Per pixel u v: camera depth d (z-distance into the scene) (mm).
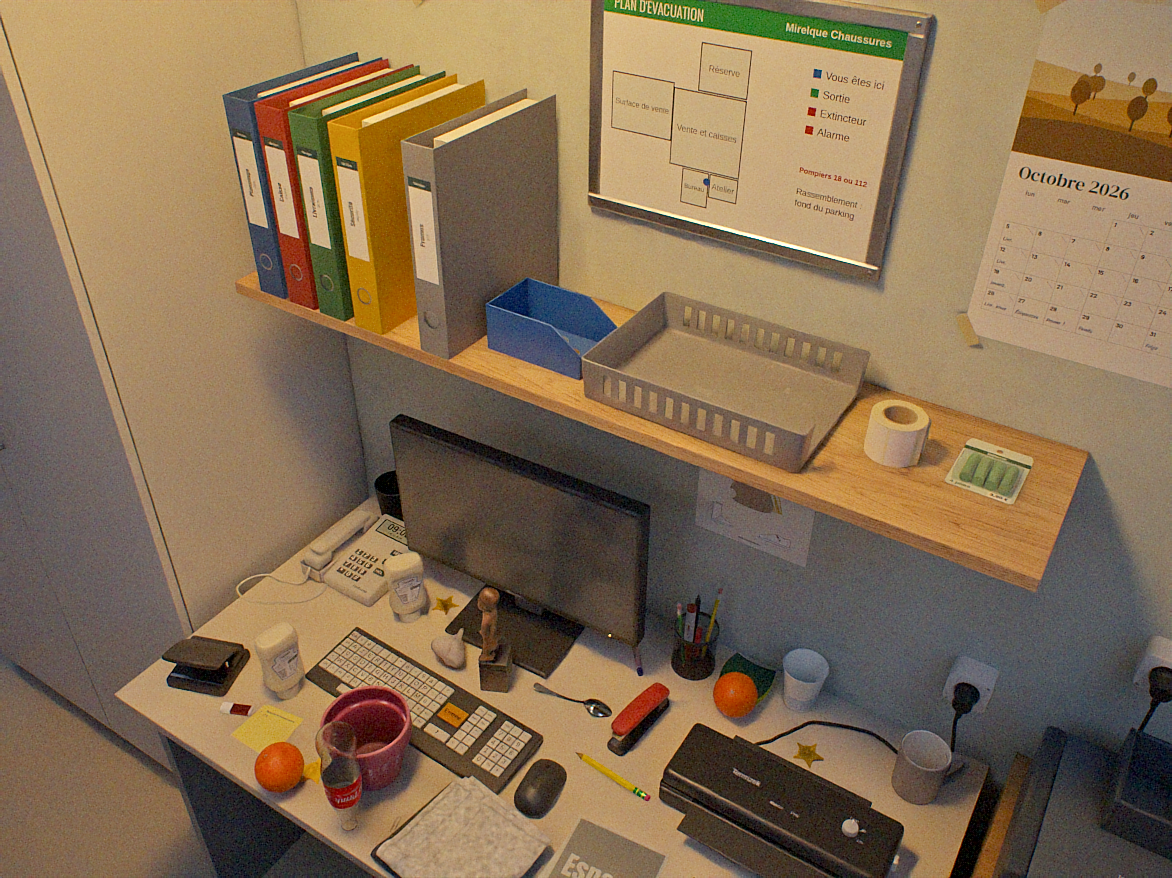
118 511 1814
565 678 1821
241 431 1887
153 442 1718
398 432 1772
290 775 1584
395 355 1998
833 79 1247
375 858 1516
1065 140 1148
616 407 1371
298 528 2121
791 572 1712
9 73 1319
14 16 1299
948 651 1613
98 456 1743
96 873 2282
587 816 1594
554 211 1583
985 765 1685
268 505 2018
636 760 1681
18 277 1573
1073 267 1212
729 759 1593
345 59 1629
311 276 1556
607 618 1757
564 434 1847
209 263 1696
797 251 1388
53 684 2581
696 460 1305
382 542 2042
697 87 1350
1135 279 1181
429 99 1492
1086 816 1370
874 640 1687
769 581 1751
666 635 1911
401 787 1631
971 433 1343
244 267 1764
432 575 2033
